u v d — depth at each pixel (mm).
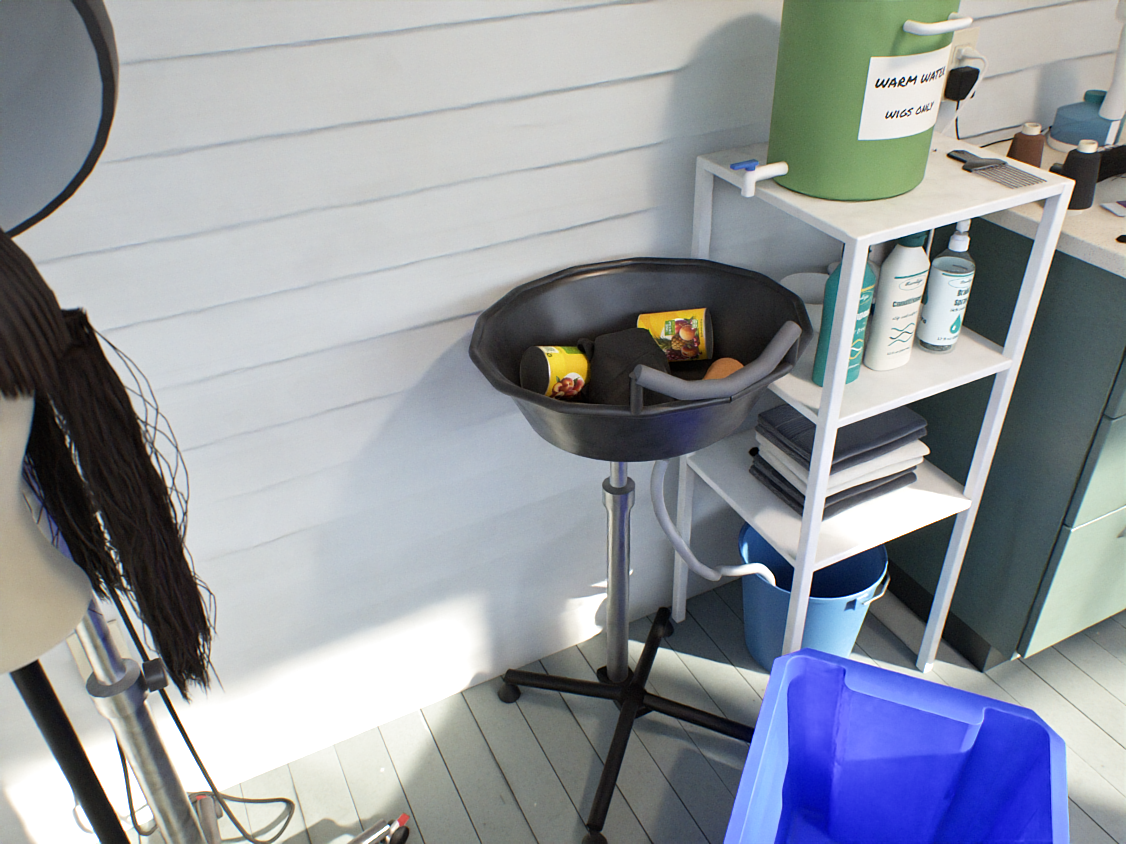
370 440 1448
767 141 1463
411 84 1202
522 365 1307
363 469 1475
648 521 1851
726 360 1316
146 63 1062
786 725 1494
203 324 1240
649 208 1465
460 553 1659
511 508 1655
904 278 1338
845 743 1465
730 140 1480
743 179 1258
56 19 703
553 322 1400
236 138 1136
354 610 1607
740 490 1640
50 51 714
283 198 1199
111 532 626
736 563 2056
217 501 1376
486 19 1211
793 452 1537
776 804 1416
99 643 1002
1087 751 1703
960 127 1690
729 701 1806
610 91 1341
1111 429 1442
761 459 1640
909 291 1355
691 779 1669
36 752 1460
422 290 1360
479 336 1254
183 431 1299
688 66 1370
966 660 1877
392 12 1146
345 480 1469
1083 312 1416
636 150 1412
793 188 1276
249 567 1468
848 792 1505
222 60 1095
